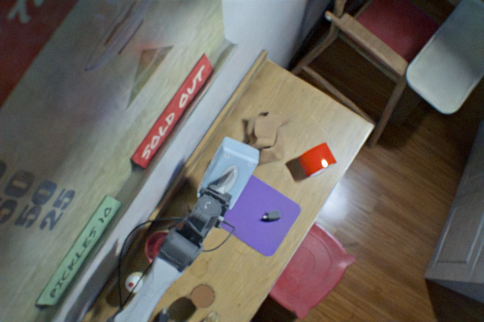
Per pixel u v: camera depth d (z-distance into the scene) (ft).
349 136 5.638
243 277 5.408
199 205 4.085
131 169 3.575
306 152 5.306
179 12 2.694
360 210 8.028
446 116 8.259
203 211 4.060
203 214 4.040
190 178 5.577
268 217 5.423
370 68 8.393
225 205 4.424
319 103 5.699
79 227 3.249
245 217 5.495
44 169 2.308
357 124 5.659
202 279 5.407
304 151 5.615
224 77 4.782
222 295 5.379
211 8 3.115
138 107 2.986
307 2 6.428
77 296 4.480
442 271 7.195
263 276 5.408
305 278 6.365
